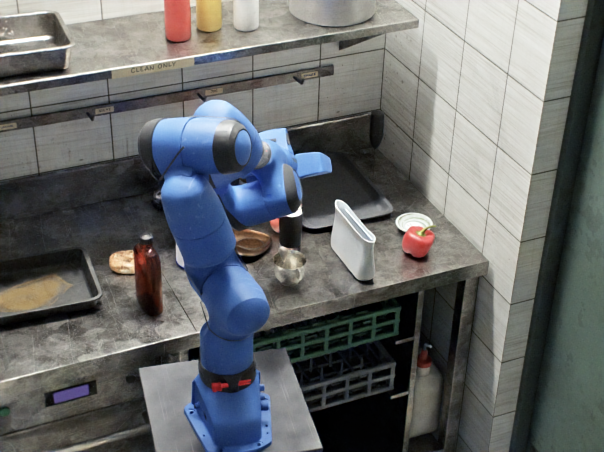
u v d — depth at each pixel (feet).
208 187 7.353
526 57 9.028
